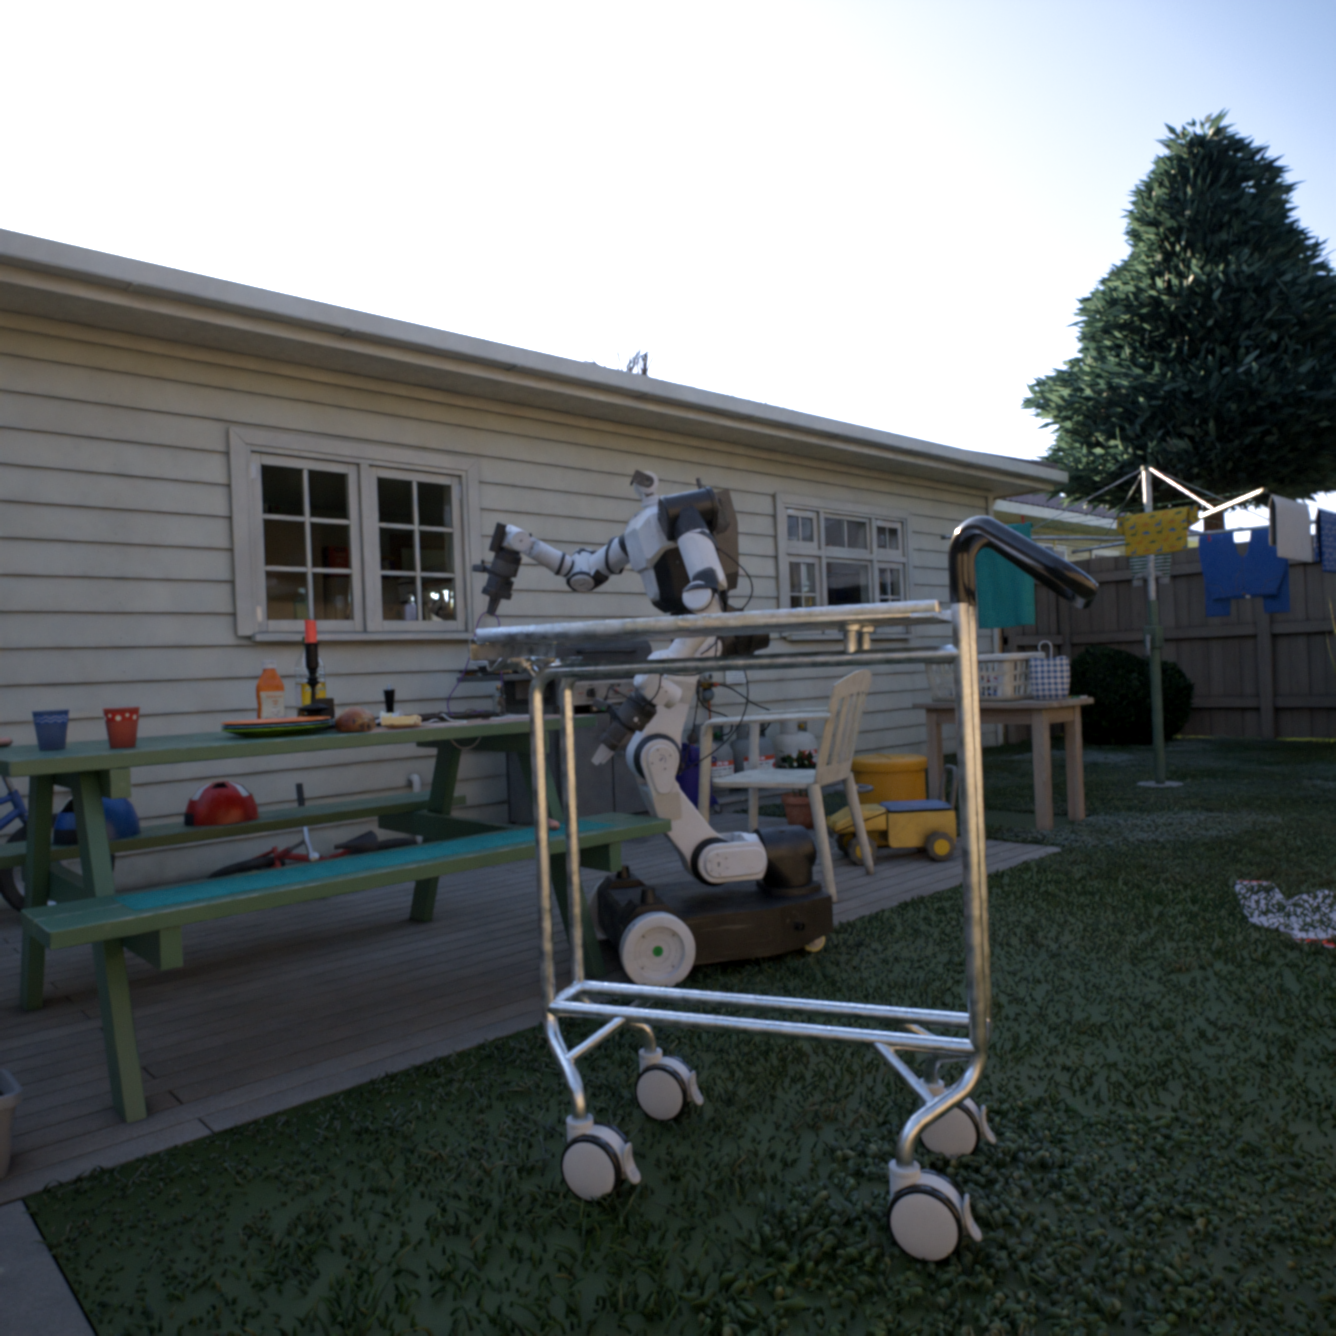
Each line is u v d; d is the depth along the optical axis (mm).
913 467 8069
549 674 1715
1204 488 9518
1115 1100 1858
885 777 4496
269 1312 1337
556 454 5912
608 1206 1532
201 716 4508
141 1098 1974
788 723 6868
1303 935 2837
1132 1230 1443
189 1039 2400
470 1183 1641
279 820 3107
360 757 5011
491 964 2923
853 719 3702
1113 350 10196
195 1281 1399
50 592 4115
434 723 2847
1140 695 8553
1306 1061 1996
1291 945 2761
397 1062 2199
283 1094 2052
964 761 1459
